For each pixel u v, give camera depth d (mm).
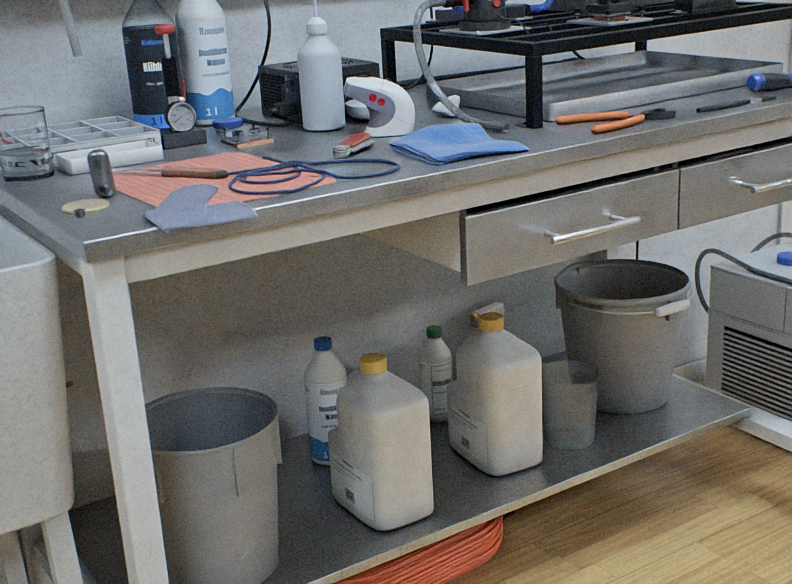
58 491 1417
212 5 1857
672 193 1759
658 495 2435
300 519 1981
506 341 2071
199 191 1430
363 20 2169
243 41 2042
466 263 1566
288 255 2207
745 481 2475
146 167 1598
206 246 1345
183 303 2107
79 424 2053
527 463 2104
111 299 1287
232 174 1520
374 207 1465
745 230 2959
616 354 2261
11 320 1314
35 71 1854
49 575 1932
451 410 2172
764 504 2379
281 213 1368
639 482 2493
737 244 2955
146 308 2068
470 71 2339
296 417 2314
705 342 2984
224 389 1877
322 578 1804
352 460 1932
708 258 2905
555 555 2230
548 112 1777
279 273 2205
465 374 2087
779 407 2578
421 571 2103
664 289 2410
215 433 1896
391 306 2378
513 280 2551
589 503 2416
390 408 1862
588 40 1752
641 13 1917
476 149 1556
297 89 1861
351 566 1832
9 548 1855
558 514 2379
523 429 2077
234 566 1750
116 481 1378
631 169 1708
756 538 2256
